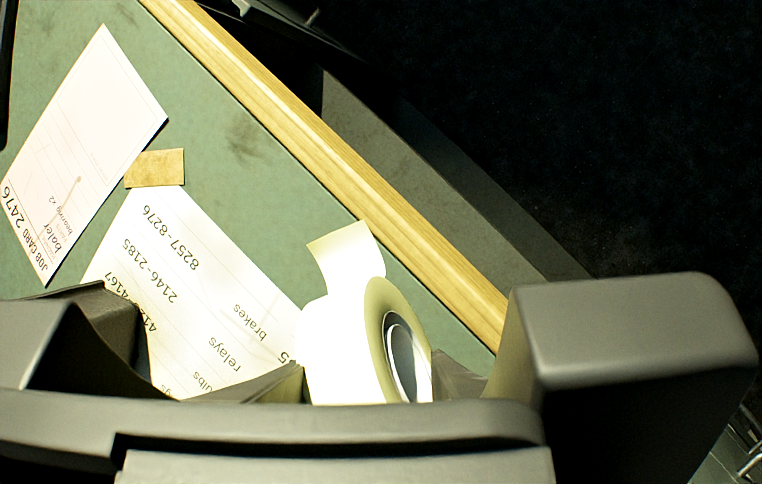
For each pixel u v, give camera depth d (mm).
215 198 372
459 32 1246
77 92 403
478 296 327
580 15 1162
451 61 1258
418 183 774
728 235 1106
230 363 380
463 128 1264
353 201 343
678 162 1129
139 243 394
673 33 1102
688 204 1130
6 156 439
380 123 782
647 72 1131
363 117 789
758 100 1055
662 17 1106
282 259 361
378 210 339
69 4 403
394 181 784
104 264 407
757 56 1044
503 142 1241
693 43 1090
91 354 51
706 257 1126
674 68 1111
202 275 380
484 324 327
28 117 426
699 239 1128
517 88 1221
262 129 358
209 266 377
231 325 376
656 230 1157
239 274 371
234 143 364
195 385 391
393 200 353
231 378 381
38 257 430
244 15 601
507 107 1231
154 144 384
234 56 362
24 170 430
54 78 413
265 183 360
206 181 373
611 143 1171
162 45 376
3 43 416
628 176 1166
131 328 386
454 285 330
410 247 336
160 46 377
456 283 330
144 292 397
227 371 381
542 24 1189
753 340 1101
